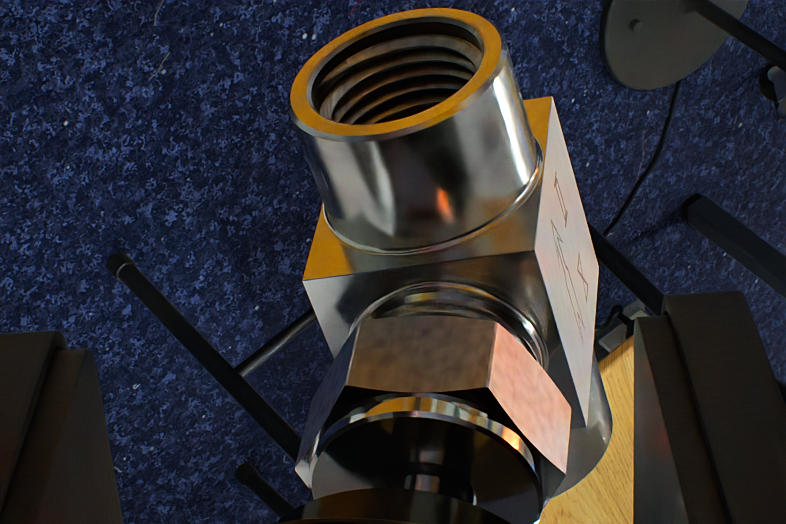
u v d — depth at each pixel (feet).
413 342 0.402
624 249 8.178
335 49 0.440
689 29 7.397
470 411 0.388
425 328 0.405
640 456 0.384
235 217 6.406
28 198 5.731
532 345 0.427
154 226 6.172
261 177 6.372
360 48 0.443
